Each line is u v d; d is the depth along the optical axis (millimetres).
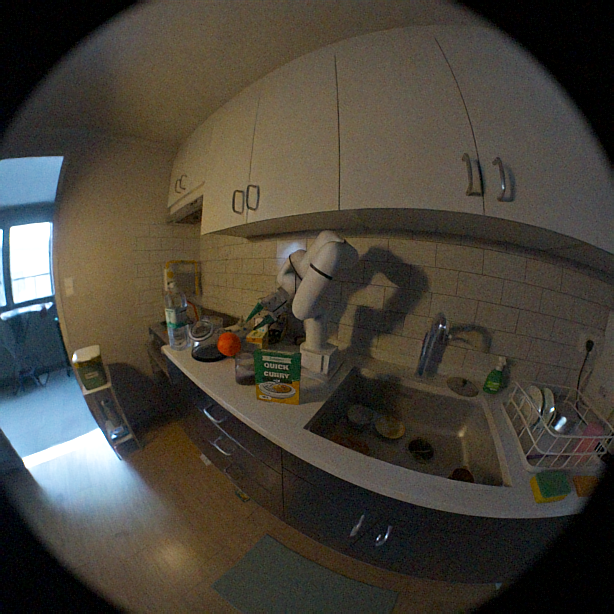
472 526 152
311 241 907
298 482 434
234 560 405
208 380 608
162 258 1240
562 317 302
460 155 273
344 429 649
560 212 144
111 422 851
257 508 726
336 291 883
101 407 882
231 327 1176
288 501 503
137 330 1154
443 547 185
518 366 447
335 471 319
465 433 488
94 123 413
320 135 461
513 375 461
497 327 501
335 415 670
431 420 590
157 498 618
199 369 669
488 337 528
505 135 175
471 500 167
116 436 784
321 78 387
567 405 226
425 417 605
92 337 851
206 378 618
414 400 628
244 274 1218
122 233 937
